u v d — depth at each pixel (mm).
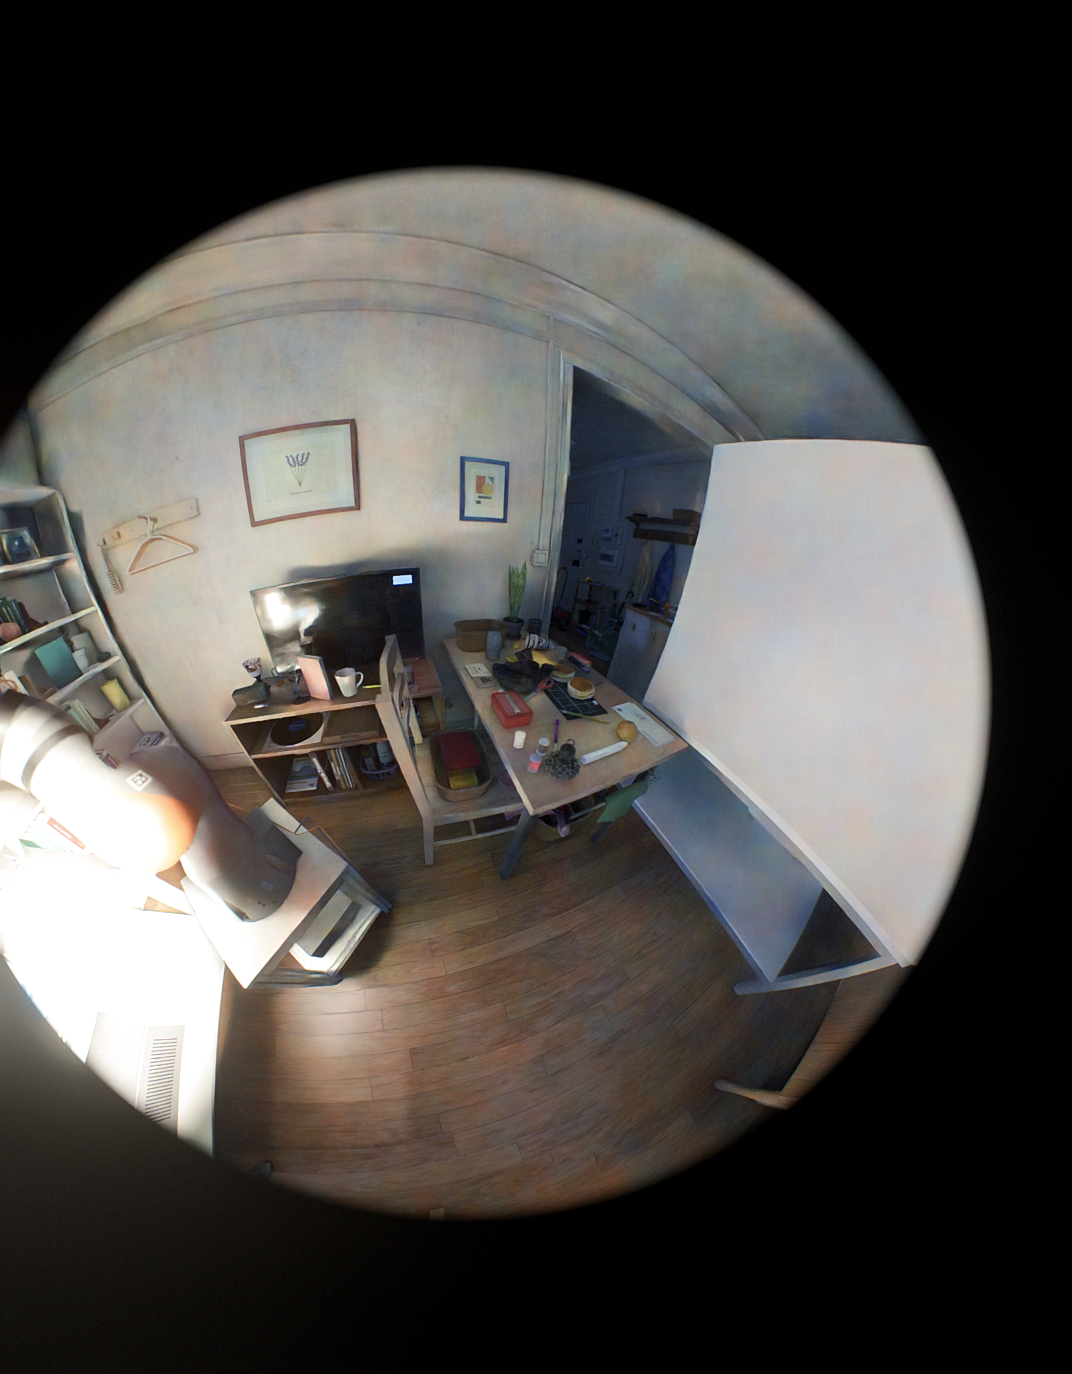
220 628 954
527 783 573
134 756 233
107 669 706
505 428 829
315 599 904
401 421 730
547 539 1185
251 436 574
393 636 804
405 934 759
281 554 894
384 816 1224
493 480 952
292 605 885
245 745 942
